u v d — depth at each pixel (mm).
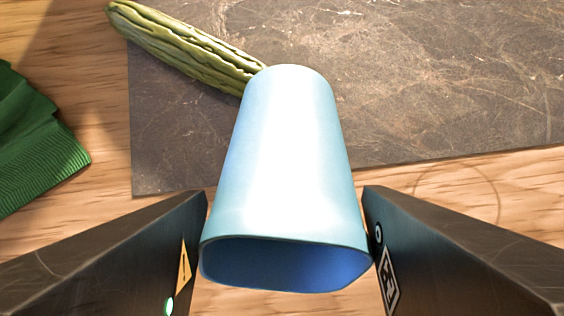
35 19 316
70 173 282
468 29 288
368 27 294
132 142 286
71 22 313
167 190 276
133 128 288
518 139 268
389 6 297
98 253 62
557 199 259
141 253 77
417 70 284
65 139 278
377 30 293
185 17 306
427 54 286
